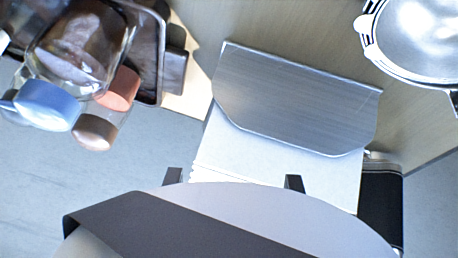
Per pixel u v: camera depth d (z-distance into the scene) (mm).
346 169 242
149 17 266
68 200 535
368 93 267
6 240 499
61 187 541
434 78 169
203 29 268
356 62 254
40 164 550
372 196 315
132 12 267
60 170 551
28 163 548
